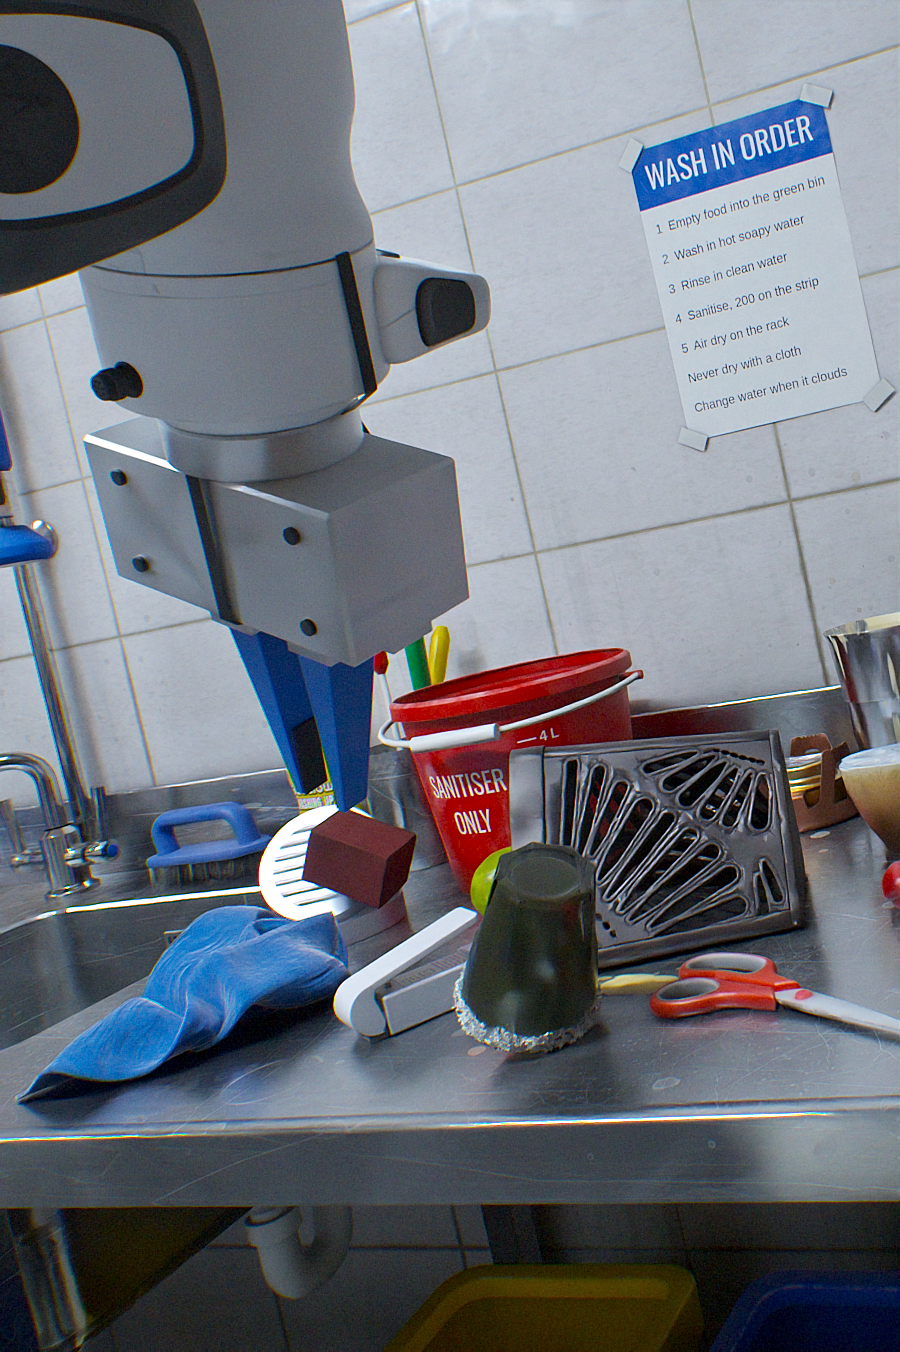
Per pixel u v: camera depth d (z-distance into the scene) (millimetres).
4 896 1576
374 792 1268
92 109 298
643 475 1297
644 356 1281
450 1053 770
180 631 1508
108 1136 742
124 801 1546
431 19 1309
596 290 1288
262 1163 706
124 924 1402
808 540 1250
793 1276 1123
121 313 369
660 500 1294
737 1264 1374
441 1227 1494
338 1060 796
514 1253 1380
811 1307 1124
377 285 406
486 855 1098
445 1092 714
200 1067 834
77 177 299
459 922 857
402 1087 734
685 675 1309
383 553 410
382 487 406
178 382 375
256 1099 760
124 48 301
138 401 382
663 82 1240
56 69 289
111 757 1565
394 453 430
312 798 1359
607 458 1307
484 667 1383
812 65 1192
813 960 803
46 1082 830
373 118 1344
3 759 1478
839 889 935
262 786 1477
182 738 1526
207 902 1362
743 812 894
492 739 1046
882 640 1042
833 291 1211
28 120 287
